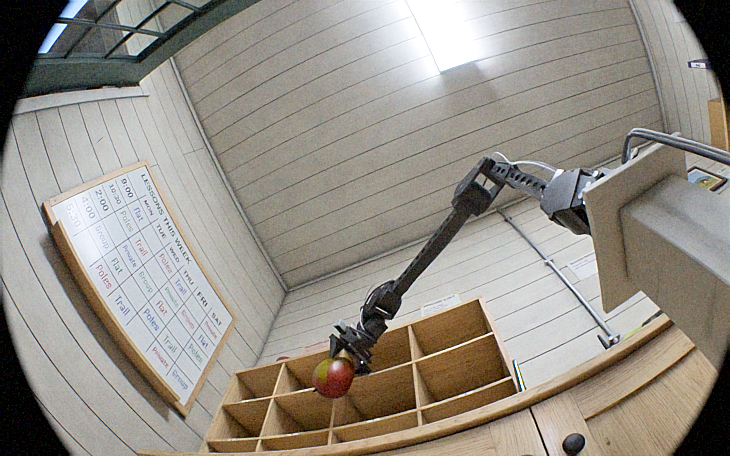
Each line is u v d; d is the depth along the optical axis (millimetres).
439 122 2026
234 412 1025
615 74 1806
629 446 276
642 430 282
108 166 1133
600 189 280
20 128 640
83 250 885
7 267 528
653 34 1507
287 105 2001
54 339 640
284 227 2302
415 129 2046
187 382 1159
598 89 1866
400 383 929
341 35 1835
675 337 361
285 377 1102
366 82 1945
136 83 1409
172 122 1727
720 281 139
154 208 1374
